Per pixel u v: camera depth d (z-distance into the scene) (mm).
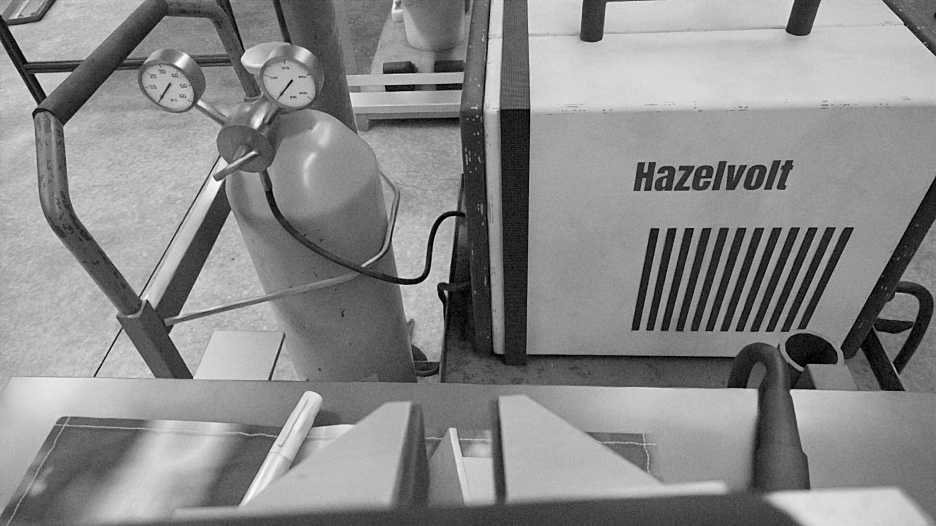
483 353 765
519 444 103
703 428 429
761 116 526
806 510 60
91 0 3411
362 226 743
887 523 58
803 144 542
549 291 686
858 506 60
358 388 470
